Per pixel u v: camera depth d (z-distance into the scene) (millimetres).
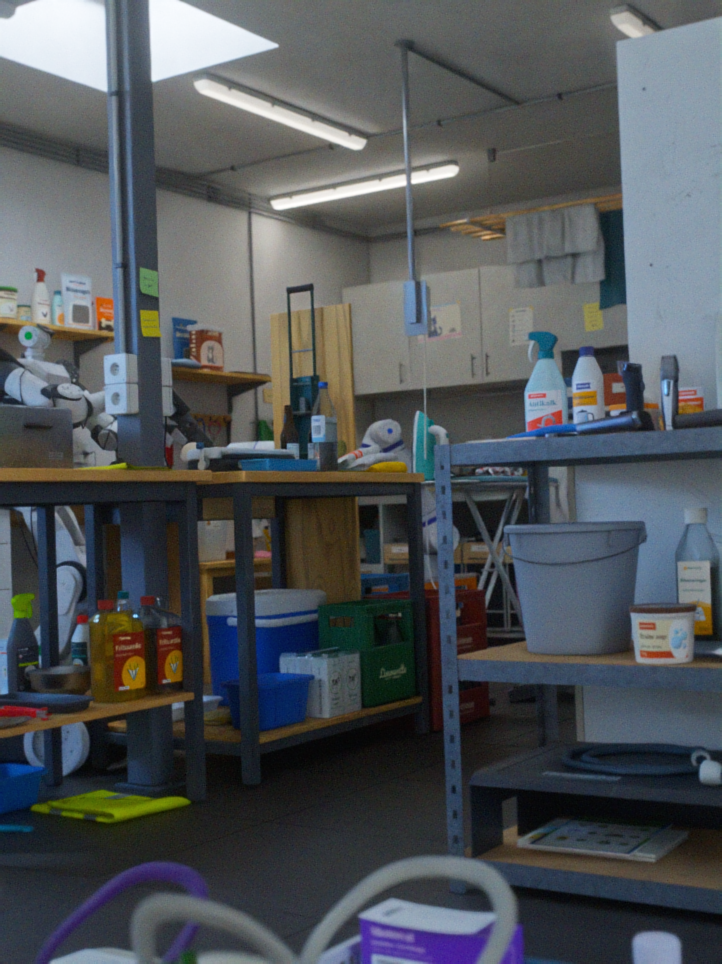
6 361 4193
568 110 6250
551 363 2989
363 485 4356
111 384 3878
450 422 8342
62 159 6428
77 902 2733
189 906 1066
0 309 5843
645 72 2974
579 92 5933
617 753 2836
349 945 1667
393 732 4718
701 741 2906
